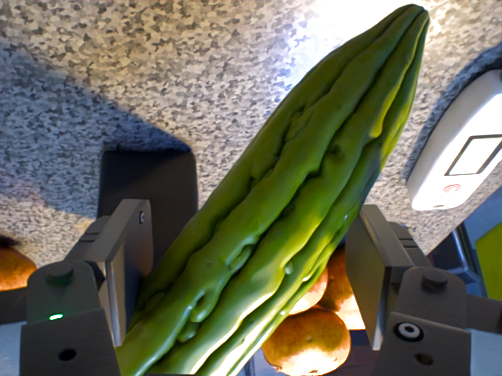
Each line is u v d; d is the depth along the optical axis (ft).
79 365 0.196
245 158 0.377
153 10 0.527
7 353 0.276
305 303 1.080
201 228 0.372
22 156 0.759
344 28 0.578
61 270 0.287
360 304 0.386
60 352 0.203
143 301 0.383
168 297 0.363
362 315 0.378
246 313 0.361
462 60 0.650
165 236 0.688
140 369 0.363
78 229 1.030
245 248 0.358
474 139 0.716
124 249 0.346
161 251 0.675
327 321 1.138
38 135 0.713
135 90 0.644
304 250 0.370
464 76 0.682
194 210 0.722
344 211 0.373
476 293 10.579
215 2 0.525
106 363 0.197
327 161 0.361
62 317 0.227
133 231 0.372
